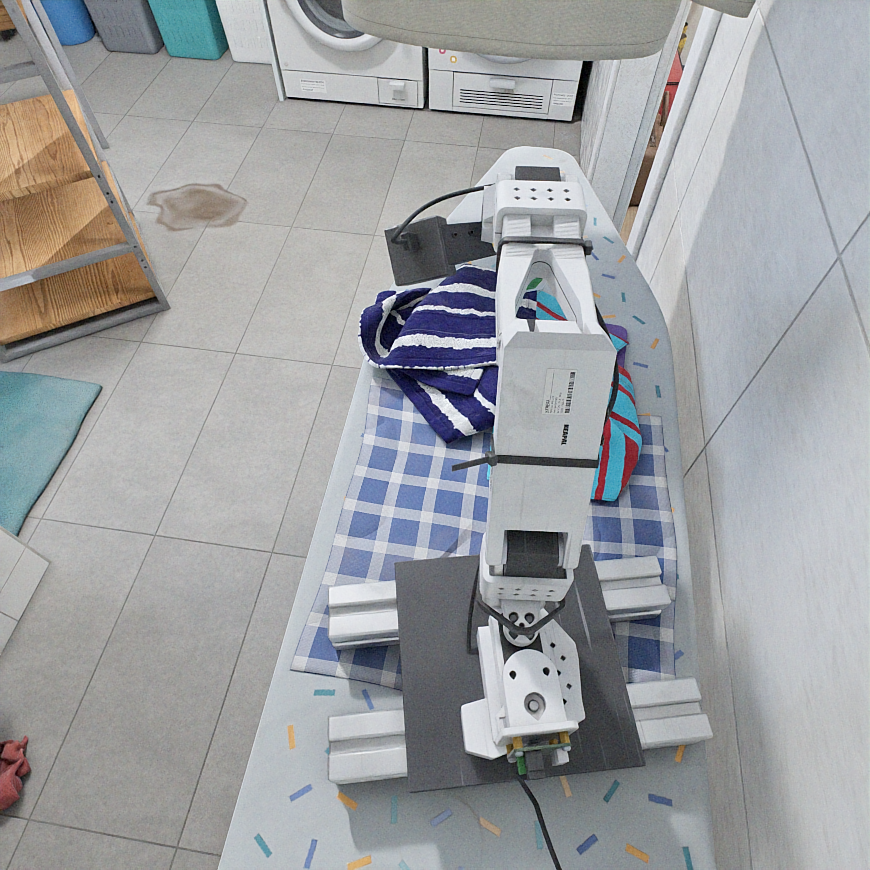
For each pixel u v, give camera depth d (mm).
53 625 1364
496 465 309
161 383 1747
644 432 601
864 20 426
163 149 2397
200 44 2739
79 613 1379
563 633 432
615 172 1847
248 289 1963
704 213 729
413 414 612
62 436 1623
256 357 1803
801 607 410
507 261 342
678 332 773
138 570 1436
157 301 1896
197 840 1143
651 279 955
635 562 483
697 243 741
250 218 2163
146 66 2761
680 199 844
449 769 397
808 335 447
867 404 367
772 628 445
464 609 456
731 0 599
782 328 490
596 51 651
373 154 2385
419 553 530
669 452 590
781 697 421
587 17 627
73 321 1817
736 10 606
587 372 282
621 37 635
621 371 629
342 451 589
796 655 409
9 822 1157
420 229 425
